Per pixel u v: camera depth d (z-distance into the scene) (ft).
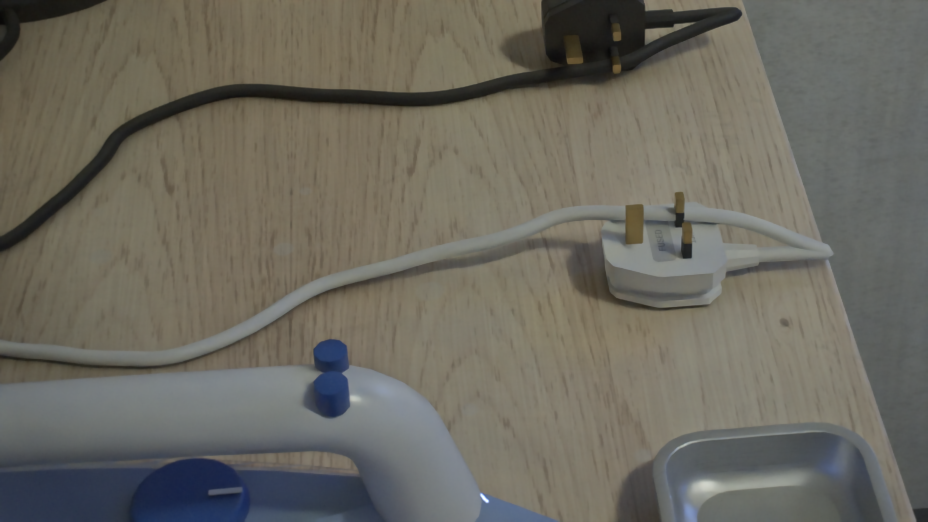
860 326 5.284
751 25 4.570
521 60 3.434
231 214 3.105
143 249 3.040
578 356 2.839
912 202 5.002
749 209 3.100
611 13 3.327
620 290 2.918
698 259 2.882
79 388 2.164
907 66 4.704
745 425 2.727
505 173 3.180
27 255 3.033
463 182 3.162
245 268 3.001
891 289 5.203
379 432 2.188
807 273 2.978
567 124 3.283
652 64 3.420
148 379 2.181
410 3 3.582
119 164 3.210
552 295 2.944
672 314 2.908
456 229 3.068
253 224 3.084
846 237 5.059
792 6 4.547
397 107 3.327
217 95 3.334
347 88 3.372
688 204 2.984
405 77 3.396
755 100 3.332
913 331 5.319
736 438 2.604
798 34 4.603
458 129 3.276
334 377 2.162
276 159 3.216
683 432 2.717
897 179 4.944
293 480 2.337
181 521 2.261
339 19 3.542
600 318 2.902
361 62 3.434
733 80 3.379
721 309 2.915
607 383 2.794
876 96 4.756
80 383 2.173
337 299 2.942
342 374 2.166
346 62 3.434
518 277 2.977
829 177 4.914
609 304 2.926
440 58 3.441
